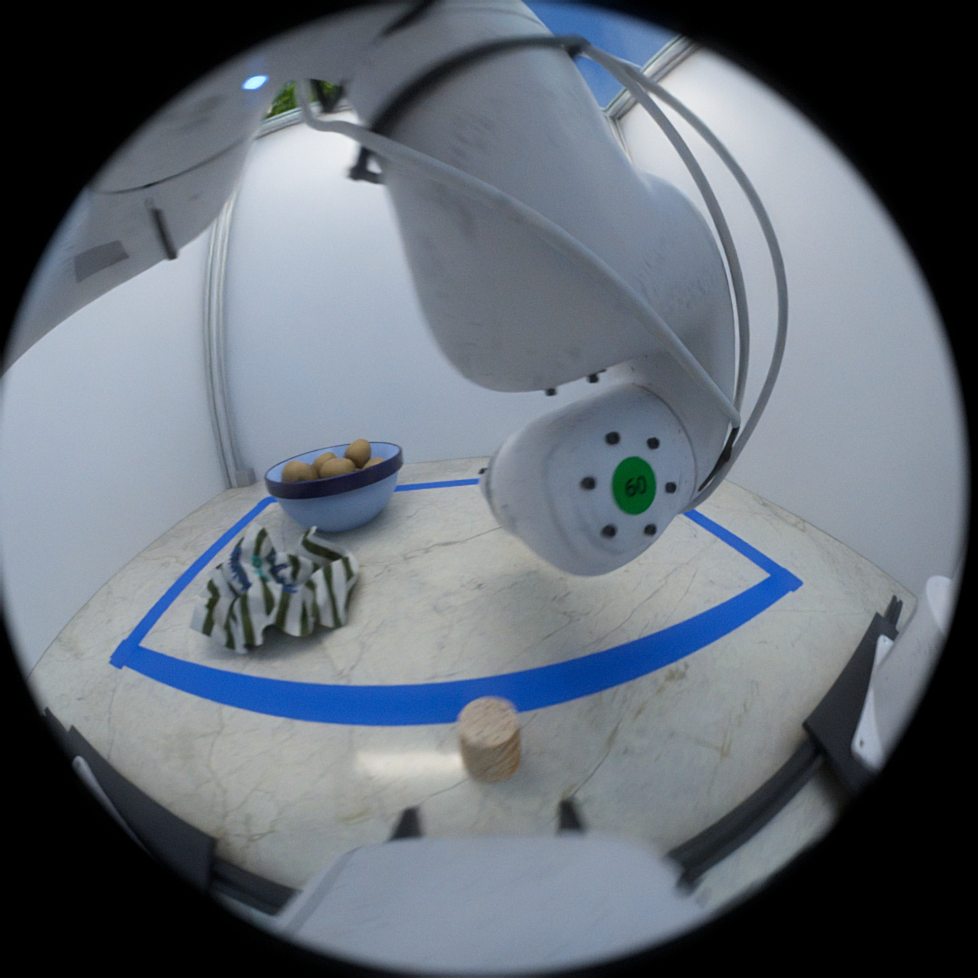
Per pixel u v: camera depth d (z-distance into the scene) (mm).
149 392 309
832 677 78
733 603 191
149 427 319
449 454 668
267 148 298
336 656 184
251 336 506
